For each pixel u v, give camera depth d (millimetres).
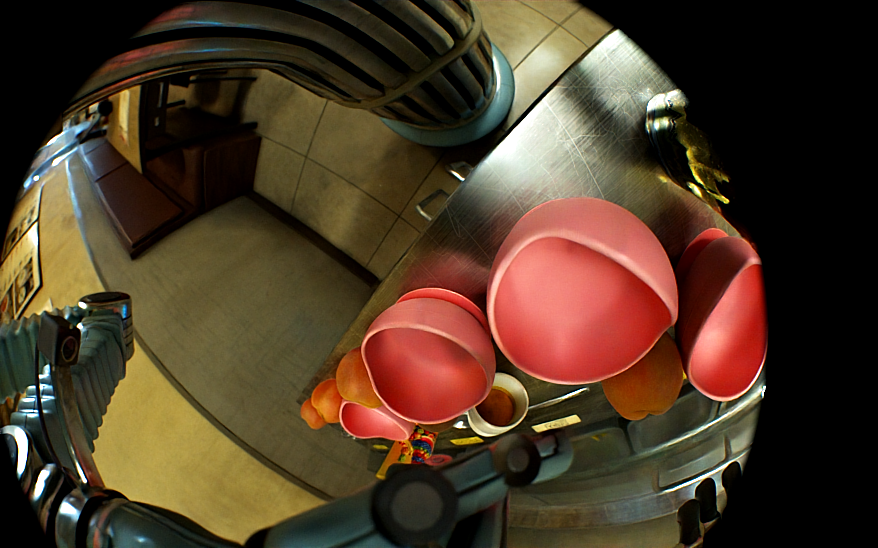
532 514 369
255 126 820
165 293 715
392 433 382
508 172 106
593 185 80
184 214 838
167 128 598
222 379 725
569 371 130
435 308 164
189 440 572
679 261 59
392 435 379
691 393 84
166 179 789
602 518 209
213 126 765
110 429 397
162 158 670
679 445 118
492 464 56
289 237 1161
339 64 125
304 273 1103
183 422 587
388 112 296
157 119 311
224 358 759
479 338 156
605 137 53
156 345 627
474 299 186
